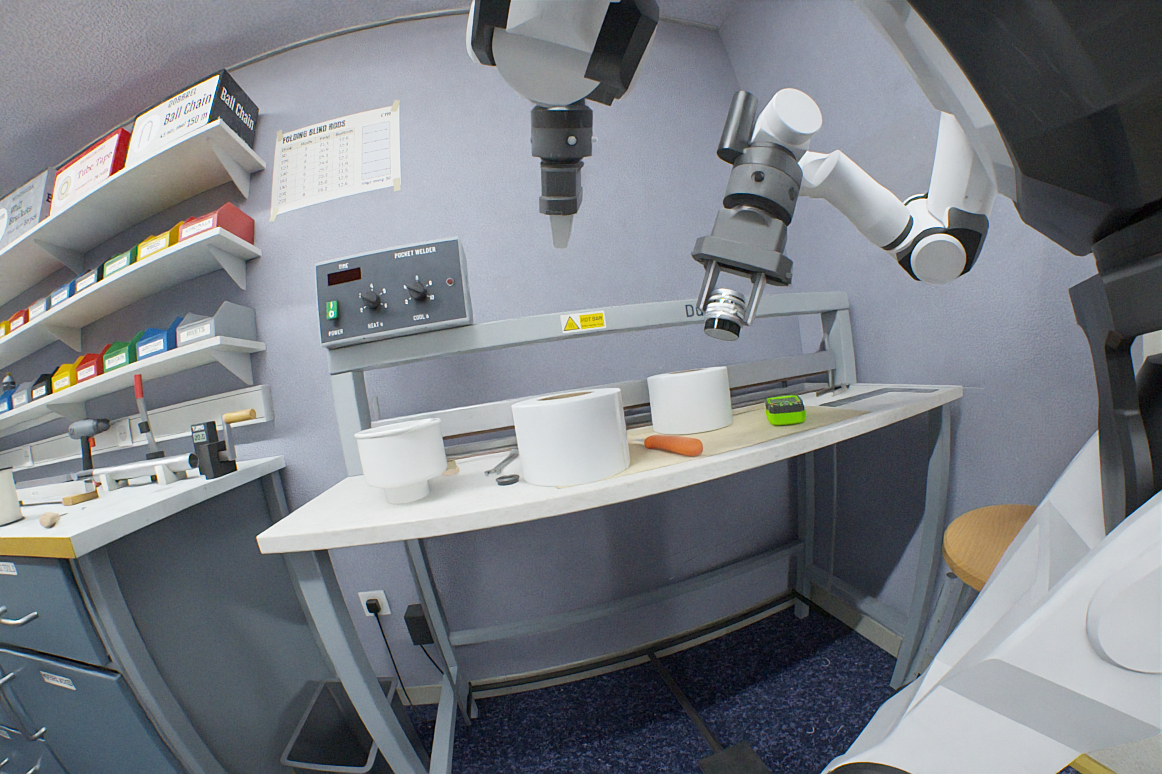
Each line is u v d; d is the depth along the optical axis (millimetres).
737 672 977
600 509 1077
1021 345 469
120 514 327
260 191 843
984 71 72
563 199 487
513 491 482
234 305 756
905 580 807
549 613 1061
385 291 654
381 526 403
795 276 1153
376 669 964
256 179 836
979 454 596
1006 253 461
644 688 998
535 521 1043
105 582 263
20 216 391
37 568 193
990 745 94
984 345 561
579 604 1078
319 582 406
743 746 582
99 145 473
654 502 1107
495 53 211
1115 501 74
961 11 62
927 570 645
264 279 867
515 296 1009
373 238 927
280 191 857
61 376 533
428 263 667
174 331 670
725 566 1168
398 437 444
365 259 643
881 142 685
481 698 1018
